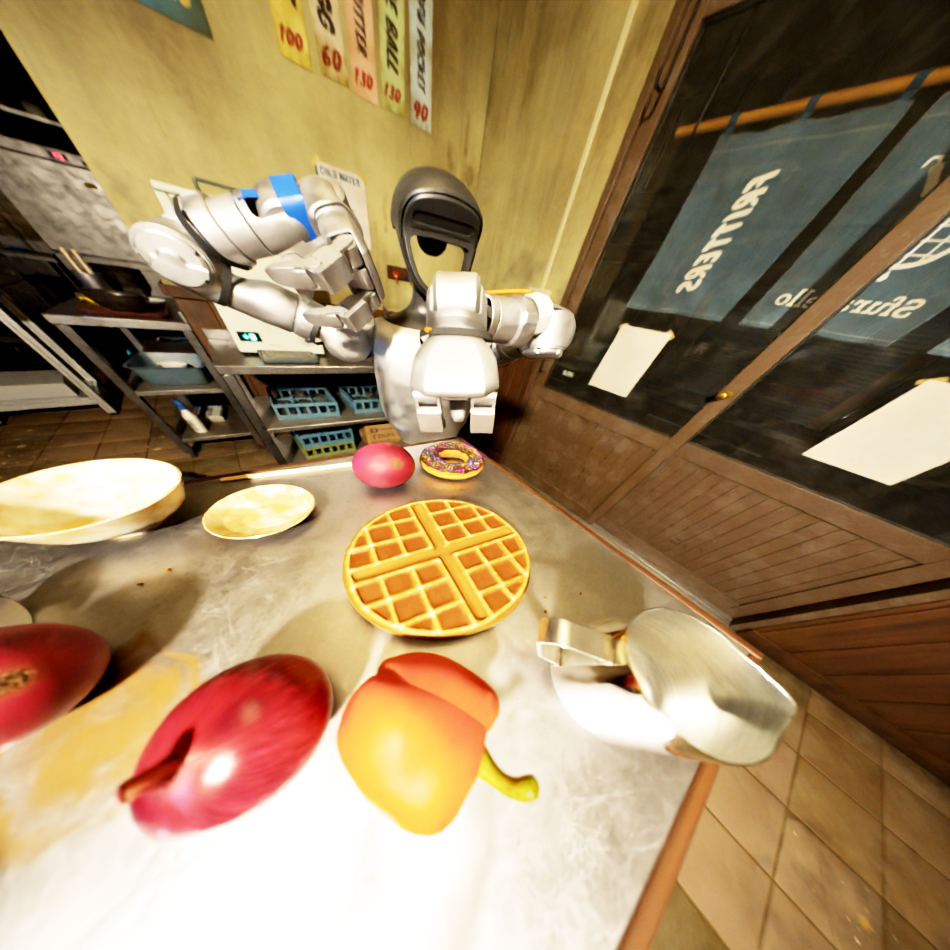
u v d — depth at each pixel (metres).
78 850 0.119
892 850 0.688
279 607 0.214
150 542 0.242
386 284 1.332
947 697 0.750
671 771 0.170
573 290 1.102
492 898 0.125
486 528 0.277
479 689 0.148
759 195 0.762
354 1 0.766
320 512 0.303
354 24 0.792
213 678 0.136
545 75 0.876
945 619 0.698
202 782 0.103
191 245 0.281
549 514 0.362
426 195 0.288
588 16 0.752
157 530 0.253
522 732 0.174
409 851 0.132
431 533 0.264
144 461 0.256
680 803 0.159
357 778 0.115
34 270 2.546
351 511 0.311
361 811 0.139
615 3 0.706
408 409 0.512
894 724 0.861
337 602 0.224
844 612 0.847
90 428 1.596
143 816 0.100
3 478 1.209
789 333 0.716
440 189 0.288
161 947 0.105
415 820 0.107
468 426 2.119
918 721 0.815
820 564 0.893
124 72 0.687
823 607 0.896
